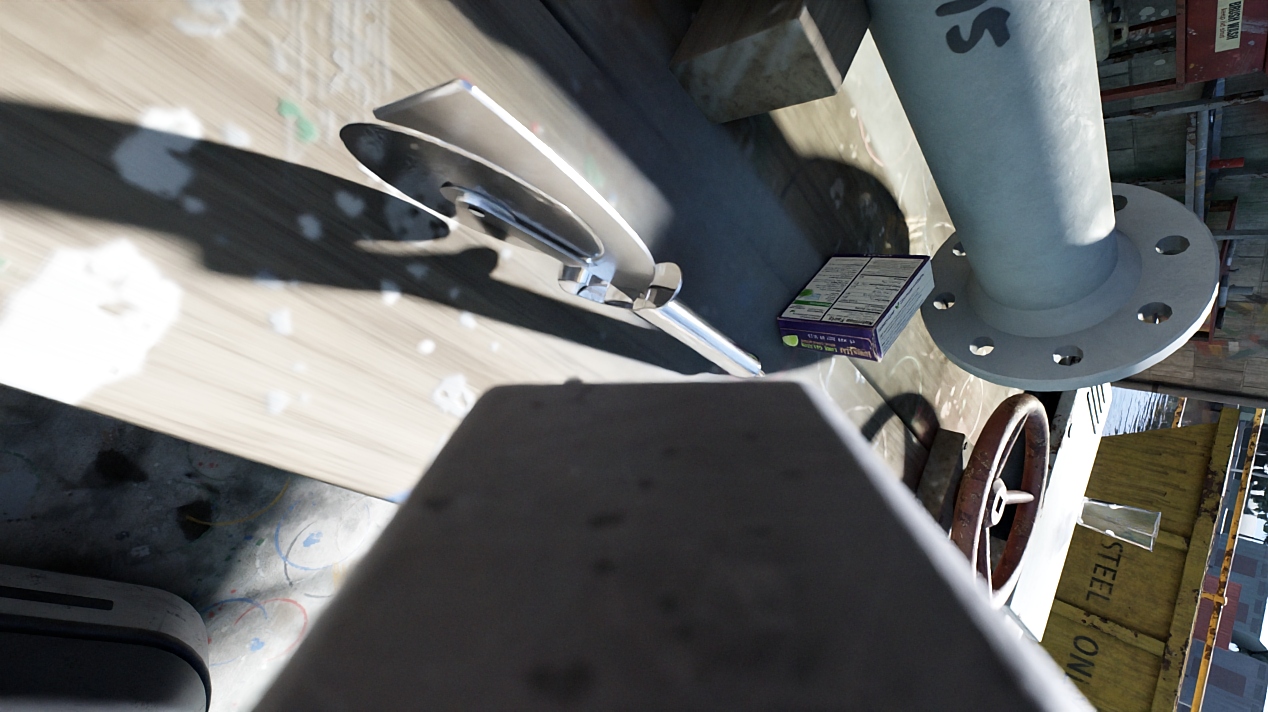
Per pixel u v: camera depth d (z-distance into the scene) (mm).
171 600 720
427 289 222
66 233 154
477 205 176
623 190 279
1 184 145
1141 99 2292
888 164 450
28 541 683
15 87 144
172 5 161
